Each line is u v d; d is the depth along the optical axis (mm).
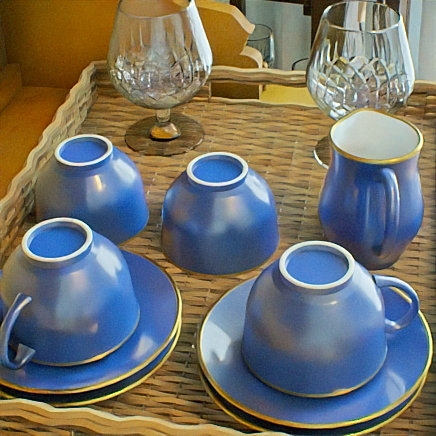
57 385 551
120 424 517
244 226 657
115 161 697
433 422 552
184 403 576
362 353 533
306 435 524
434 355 600
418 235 704
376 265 668
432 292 648
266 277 549
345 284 527
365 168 615
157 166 797
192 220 657
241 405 529
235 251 662
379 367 553
